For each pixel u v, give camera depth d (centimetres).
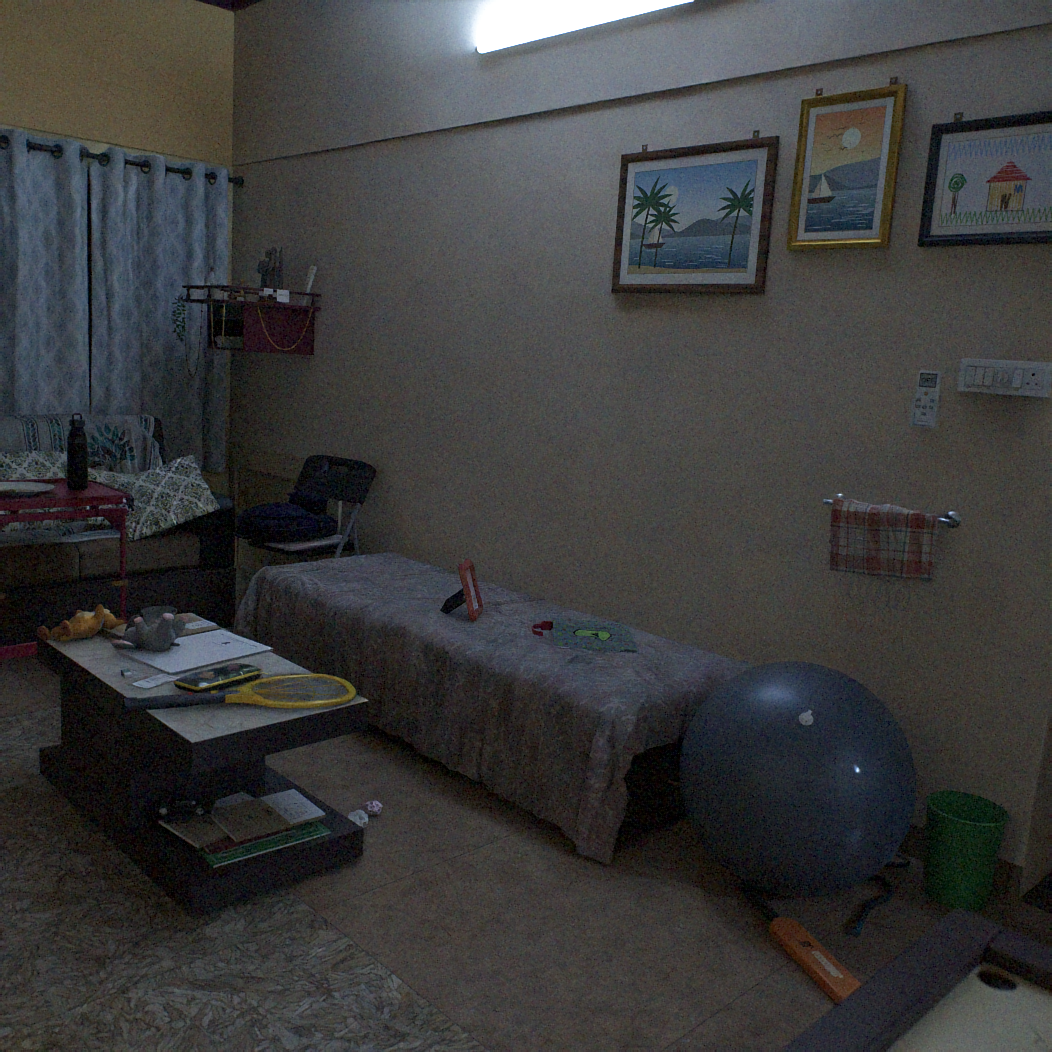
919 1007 104.5
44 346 457.5
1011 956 114.4
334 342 456.6
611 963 217.4
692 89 308.0
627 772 263.0
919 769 270.9
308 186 462.9
